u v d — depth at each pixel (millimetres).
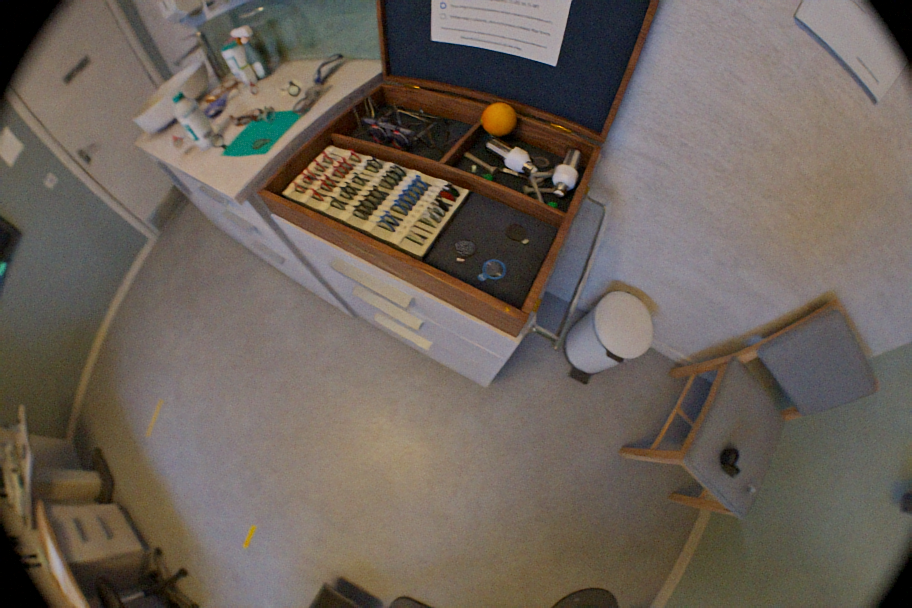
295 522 976
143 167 1169
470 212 530
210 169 500
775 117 281
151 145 622
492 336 506
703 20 234
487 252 499
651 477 1052
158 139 629
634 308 933
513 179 570
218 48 721
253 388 1194
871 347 351
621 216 783
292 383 1211
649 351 1268
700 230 640
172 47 719
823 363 450
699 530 876
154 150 598
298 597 820
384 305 688
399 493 1056
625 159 616
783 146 310
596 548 946
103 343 1229
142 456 982
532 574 915
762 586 373
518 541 978
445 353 898
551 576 907
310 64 684
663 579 839
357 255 511
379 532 988
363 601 848
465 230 515
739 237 564
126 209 1173
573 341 1159
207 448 1063
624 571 886
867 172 166
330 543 953
